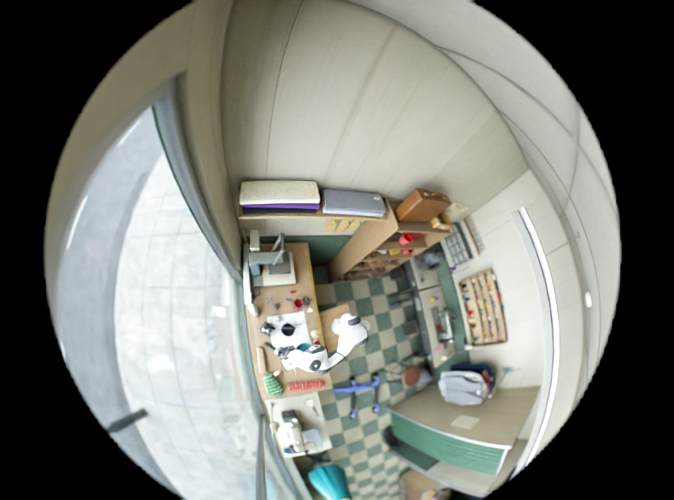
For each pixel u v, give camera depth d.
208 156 0.513
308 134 0.767
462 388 1.348
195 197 0.532
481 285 1.800
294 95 0.552
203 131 0.406
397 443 1.659
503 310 1.413
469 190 1.412
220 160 0.684
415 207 1.170
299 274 1.720
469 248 1.975
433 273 2.517
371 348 2.503
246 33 0.223
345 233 1.905
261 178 0.977
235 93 0.462
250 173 0.917
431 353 1.965
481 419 0.863
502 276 1.516
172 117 0.236
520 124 0.360
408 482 1.047
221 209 0.806
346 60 0.421
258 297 1.504
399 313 2.906
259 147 0.770
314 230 1.723
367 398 2.127
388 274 3.160
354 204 1.164
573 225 0.347
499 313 1.498
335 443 1.649
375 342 2.563
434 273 2.525
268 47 0.313
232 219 1.119
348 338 0.971
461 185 1.327
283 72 0.437
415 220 1.385
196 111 0.307
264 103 0.553
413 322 2.717
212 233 0.780
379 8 0.149
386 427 1.938
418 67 0.428
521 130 0.418
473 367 1.497
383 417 2.021
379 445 1.741
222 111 0.517
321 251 2.258
